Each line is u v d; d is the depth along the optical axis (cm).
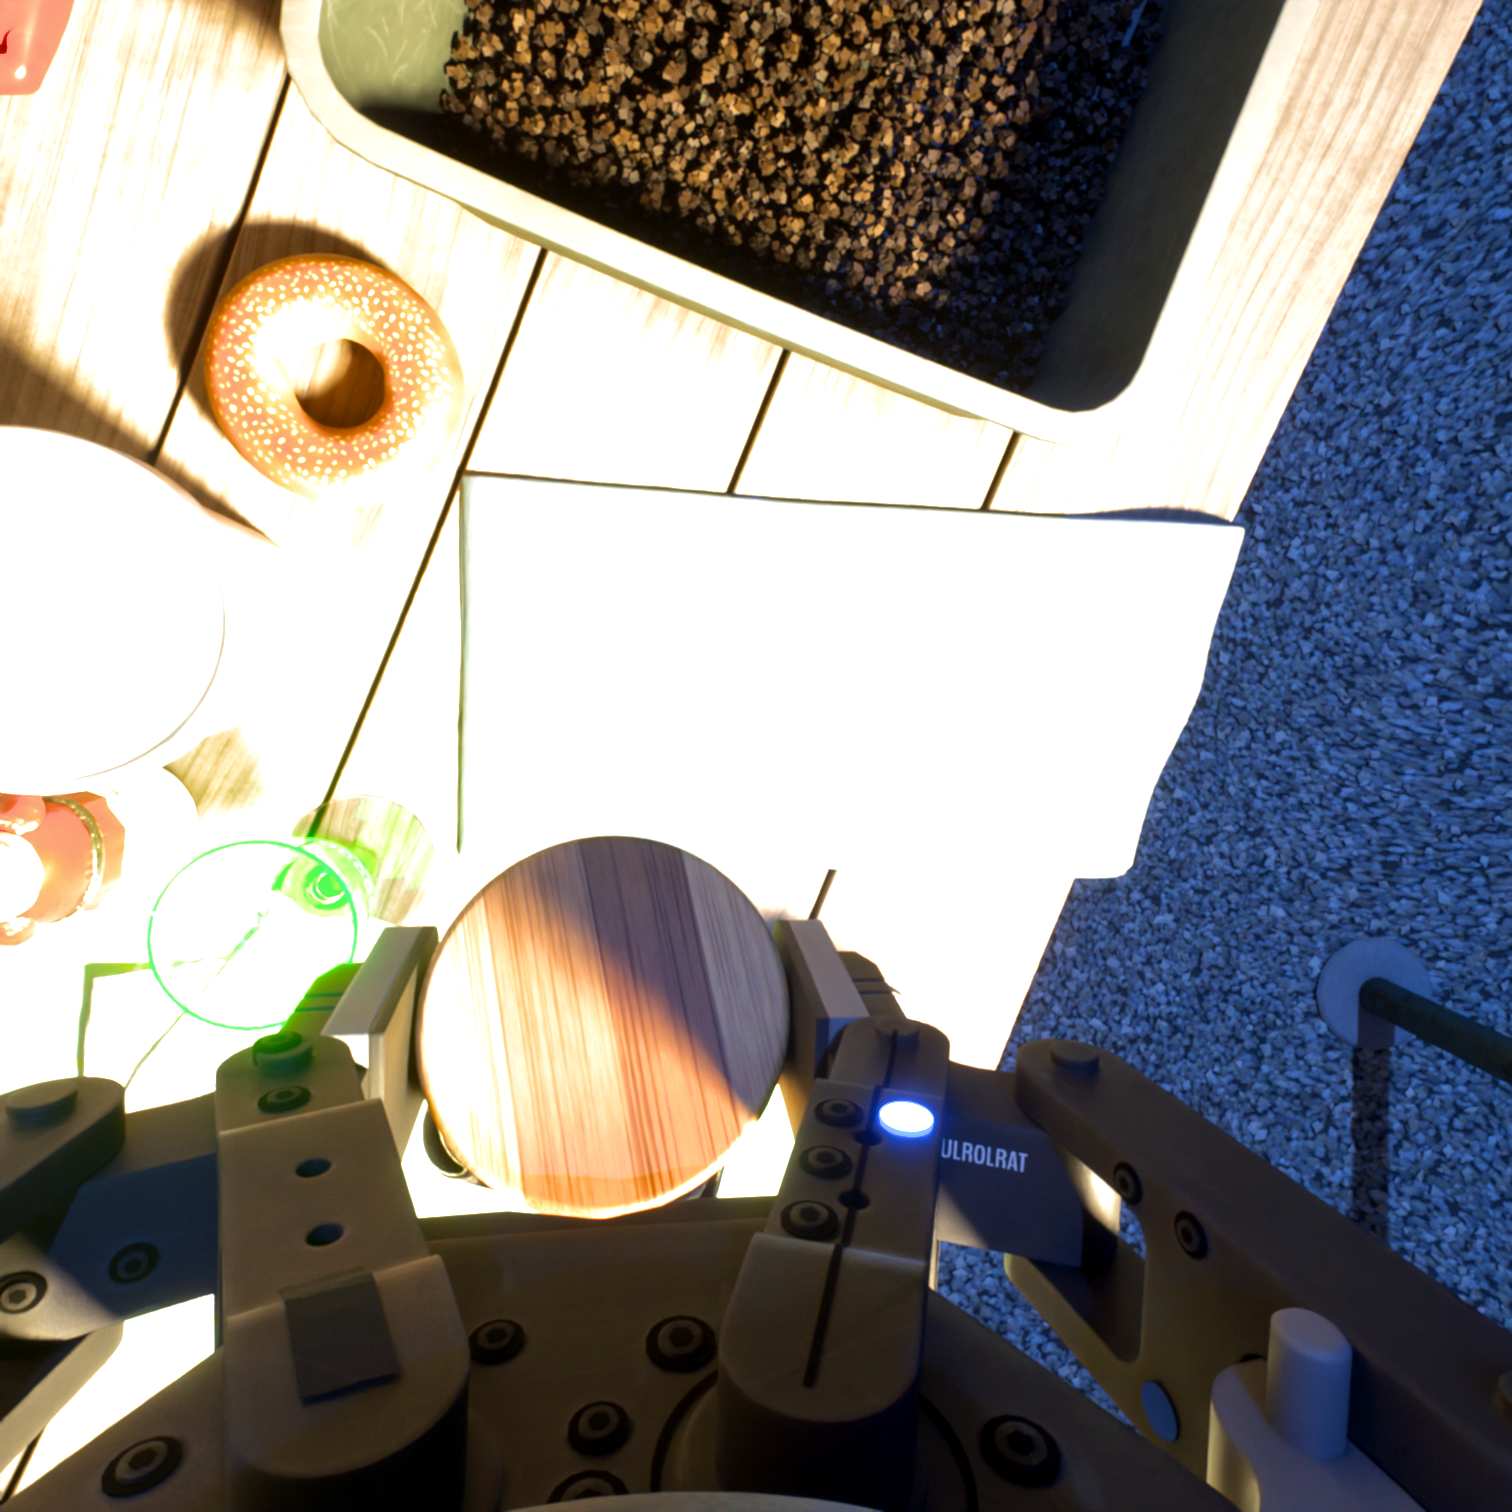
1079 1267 12.2
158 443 51.6
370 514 52.0
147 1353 53.9
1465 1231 157.0
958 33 51.0
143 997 52.1
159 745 39.3
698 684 53.7
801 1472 6.5
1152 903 150.0
